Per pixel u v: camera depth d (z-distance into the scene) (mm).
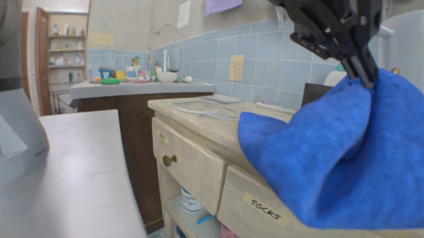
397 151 52
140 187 589
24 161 78
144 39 1330
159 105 381
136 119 511
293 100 448
